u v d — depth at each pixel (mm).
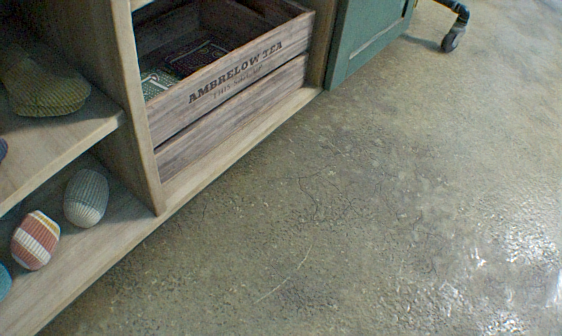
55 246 530
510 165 865
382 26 886
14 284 498
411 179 812
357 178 801
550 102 1048
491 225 756
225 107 651
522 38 1272
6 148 371
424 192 794
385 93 971
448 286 667
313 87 819
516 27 1320
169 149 596
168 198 627
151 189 552
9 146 397
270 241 699
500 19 1337
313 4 703
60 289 508
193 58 789
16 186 366
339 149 844
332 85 817
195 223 707
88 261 543
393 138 879
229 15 822
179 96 547
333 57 765
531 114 996
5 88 451
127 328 573
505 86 1060
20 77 437
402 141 876
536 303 648
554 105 1042
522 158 884
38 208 585
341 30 715
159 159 590
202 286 635
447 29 1215
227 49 815
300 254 688
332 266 679
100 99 454
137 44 798
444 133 906
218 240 690
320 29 729
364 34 827
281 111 768
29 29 547
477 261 702
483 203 789
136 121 455
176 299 615
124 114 448
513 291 664
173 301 613
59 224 573
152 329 578
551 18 1458
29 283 504
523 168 864
